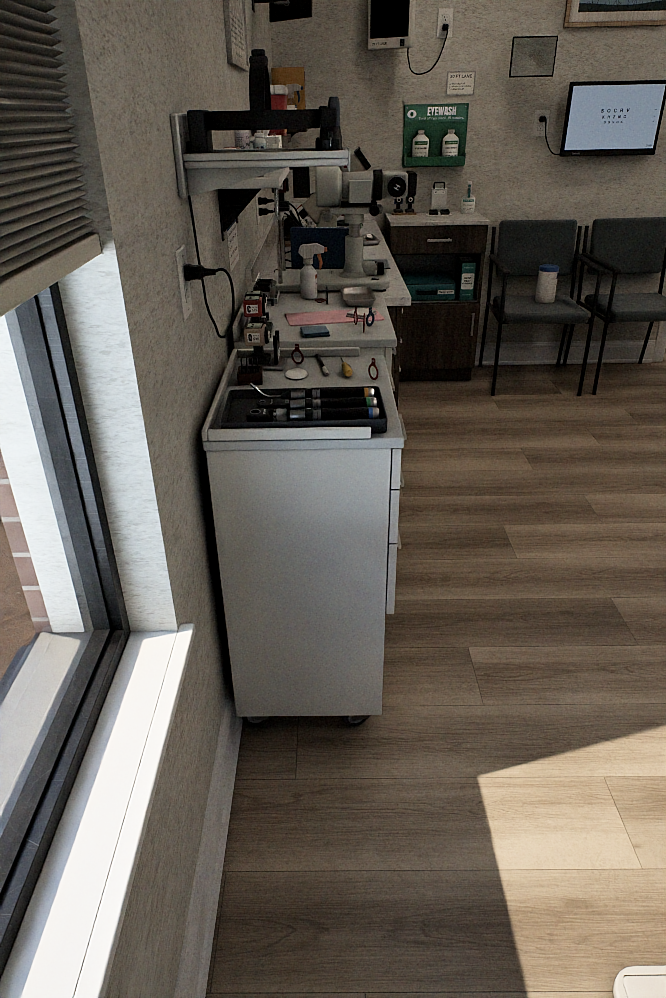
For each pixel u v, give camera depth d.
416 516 2.672
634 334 4.161
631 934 1.309
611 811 1.538
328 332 1.788
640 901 1.363
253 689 1.619
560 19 3.367
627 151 3.599
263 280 2.025
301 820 1.533
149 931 0.973
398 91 3.524
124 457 1.007
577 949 1.288
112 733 0.982
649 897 1.370
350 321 1.907
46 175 0.718
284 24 3.382
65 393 0.925
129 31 0.934
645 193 3.763
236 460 1.311
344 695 1.627
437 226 3.502
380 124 3.600
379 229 3.518
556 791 1.586
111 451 1.002
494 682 1.891
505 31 3.393
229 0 1.857
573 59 3.450
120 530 1.072
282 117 1.169
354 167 2.768
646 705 1.808
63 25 0.741
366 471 1.321
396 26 3.267
